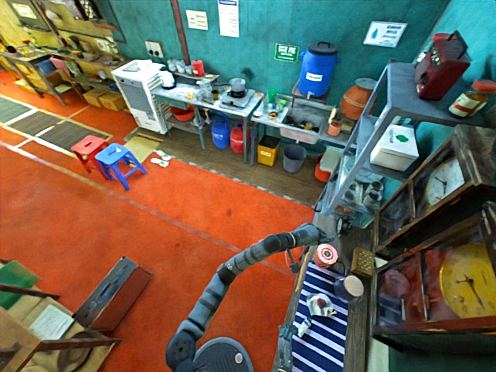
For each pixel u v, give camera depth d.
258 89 2.403
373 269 0.870
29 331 0.955
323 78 1.727
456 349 0.506
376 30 1.580
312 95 1.854
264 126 2.770
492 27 0.850
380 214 1.010
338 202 1.265
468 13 1.076
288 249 0.676
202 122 2.671
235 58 2.243
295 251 1.962
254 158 2.762
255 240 2.037
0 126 3.267
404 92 0.833
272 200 2.336
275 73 2.178
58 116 3.440
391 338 0.673
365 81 1.696
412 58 1.624
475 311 0.448
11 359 0.890
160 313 1.649
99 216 2.220
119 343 1.526
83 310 1.379
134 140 3.022
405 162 0.934
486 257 0.462
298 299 1.035
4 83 4.128
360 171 1.396
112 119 3.376
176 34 2.329
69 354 1.400
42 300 1.619
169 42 2.442
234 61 2.274
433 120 0.730
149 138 3.047
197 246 2.002
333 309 1.004
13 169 2.674
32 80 3.564
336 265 1.139
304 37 1.827
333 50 1.598
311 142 2.050
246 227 2.127
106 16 2.555
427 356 0.612
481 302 0.436
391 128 1.018
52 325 1.492
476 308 0.448
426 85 0.766
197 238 2.055
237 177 2.554
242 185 2.476
